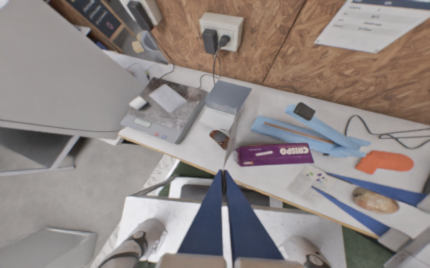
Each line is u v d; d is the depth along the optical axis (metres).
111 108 0.493
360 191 0.374
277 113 0.473
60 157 1.294
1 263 0.937
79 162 1.490
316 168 0.417
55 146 1.300
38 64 0.290
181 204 0.593
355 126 0.430
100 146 1.502
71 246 1.125
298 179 0.416
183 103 0.465
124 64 0.683
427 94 0.314
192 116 0.461
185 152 0.484
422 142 0.397
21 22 0.247
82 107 0.408
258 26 0.297
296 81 0.423
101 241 1.267
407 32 0.221
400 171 0.386
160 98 0.481
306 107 0.255
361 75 0.325
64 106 0.368
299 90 0.461
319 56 0.315
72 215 1.362
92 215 1.335
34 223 1.396
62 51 0.311
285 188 0.416
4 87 0.267
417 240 0.104
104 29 1.523
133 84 0.522
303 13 0.245
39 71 0.296
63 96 0.355
